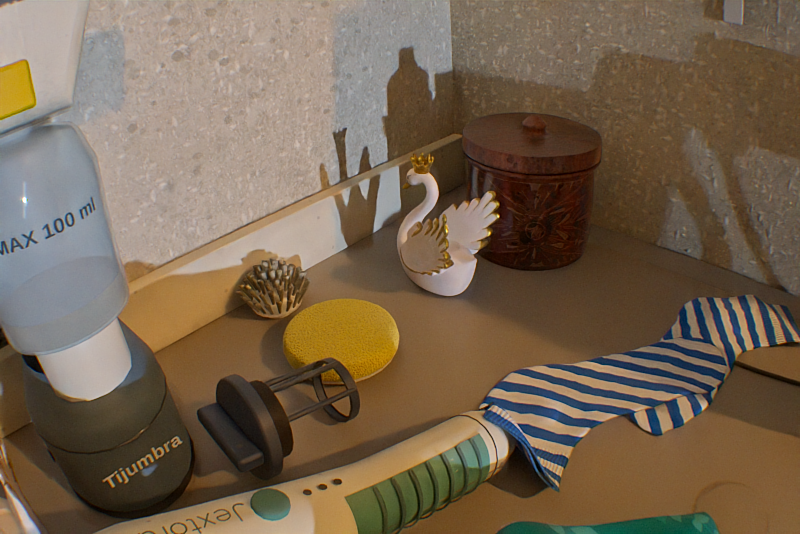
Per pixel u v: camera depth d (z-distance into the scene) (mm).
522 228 462
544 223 455
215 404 310
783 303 394
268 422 276
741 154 404
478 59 575
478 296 455
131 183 379
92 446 244
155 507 277
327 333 388
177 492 288
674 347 362
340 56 484
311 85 472
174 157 399
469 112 614
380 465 241
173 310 417
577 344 390
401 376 379
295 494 210
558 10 482
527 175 434
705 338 365
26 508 228
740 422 294
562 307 431
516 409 337
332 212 513
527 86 546
